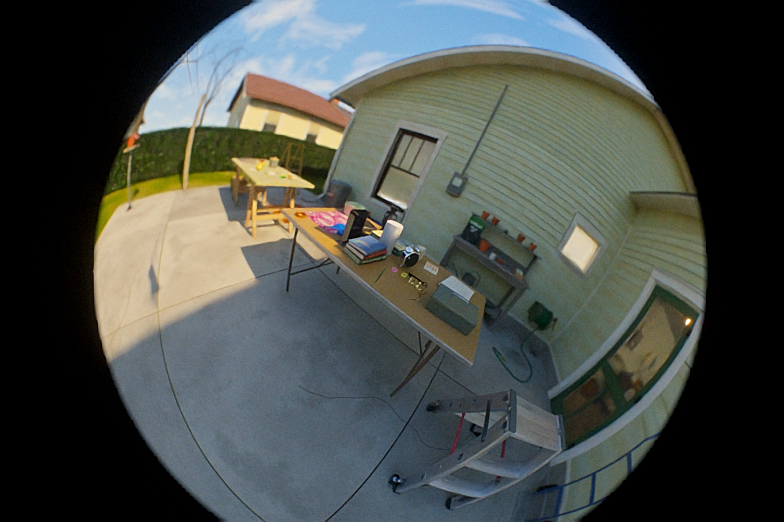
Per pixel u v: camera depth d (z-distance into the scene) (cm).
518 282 200.7
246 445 39.6
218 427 36.6
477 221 230.0
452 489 41.2
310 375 96.0
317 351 113.1
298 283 157.8
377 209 334.6
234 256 138.3
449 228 277.4
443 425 98.5
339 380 102.7
